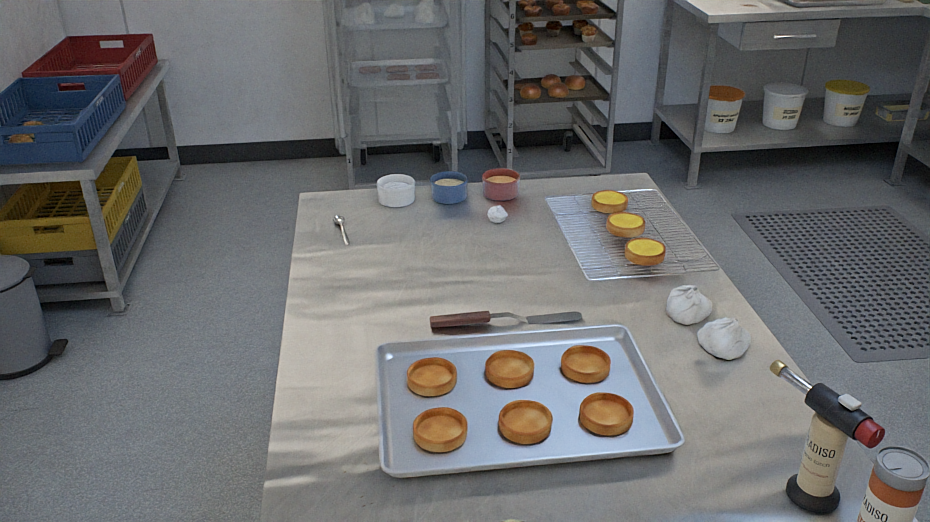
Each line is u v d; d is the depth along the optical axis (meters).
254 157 4.596
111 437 2.640
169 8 4.169
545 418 1.320
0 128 2.900
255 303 3.325
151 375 2.919
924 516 2.328
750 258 3.613
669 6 4.401
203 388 2.853
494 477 1.223
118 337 3.125
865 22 4.655
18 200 3.341
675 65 4.641
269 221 3.960
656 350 1.496
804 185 4.271
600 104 4.699
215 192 4.251
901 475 0.990
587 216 1.968
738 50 4.644
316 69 4.407
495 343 1.503
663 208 2.002
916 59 4.803
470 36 4.422
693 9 3.971
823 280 3.424
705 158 4.592
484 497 1.189
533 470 1.235
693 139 4.159
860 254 3.612
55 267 3.222
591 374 1.398
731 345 1.462
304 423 1.331
